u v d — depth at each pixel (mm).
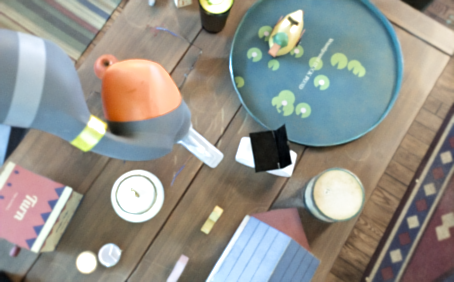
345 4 1258
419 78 1235
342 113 1195
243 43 1214
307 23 1239
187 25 1217
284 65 1210
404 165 1979
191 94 1180
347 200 1066
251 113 1160
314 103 1195
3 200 968
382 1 1272
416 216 1933
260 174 1151
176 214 1116
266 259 929
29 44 669
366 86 1215
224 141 1161
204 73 1194
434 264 1899
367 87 1214
